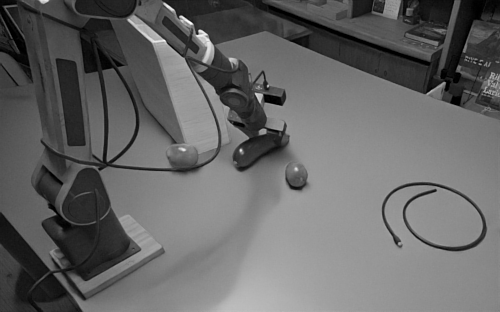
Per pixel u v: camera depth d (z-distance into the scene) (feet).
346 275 2.143
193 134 2.895
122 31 2.907
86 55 6.552
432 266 2.228
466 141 3.345
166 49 2.483
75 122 1.693
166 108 2.877
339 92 4.025
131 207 2.498
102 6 1.553
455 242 2.389
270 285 2.068
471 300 2.060
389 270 2.187
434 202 2.686
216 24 6.869
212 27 6.735
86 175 1.757
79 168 1.727
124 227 2.290
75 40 1.581
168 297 1.991
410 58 6.407
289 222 2.459
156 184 2.690
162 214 2.462
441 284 2.130
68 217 1.780
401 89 4.139
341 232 2.410
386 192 2.752
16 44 5.112
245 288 2.047
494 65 5.405
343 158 3.072
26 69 5.305
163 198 2.581
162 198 2.580
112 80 3.850
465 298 2.067
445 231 2.462
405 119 3.625
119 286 2.036
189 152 2.742
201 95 2.783
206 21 6.938
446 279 2.159
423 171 2.976
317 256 2.243
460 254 2.313
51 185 1.796
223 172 2.842
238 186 2.723
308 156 3.070
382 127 3.492
